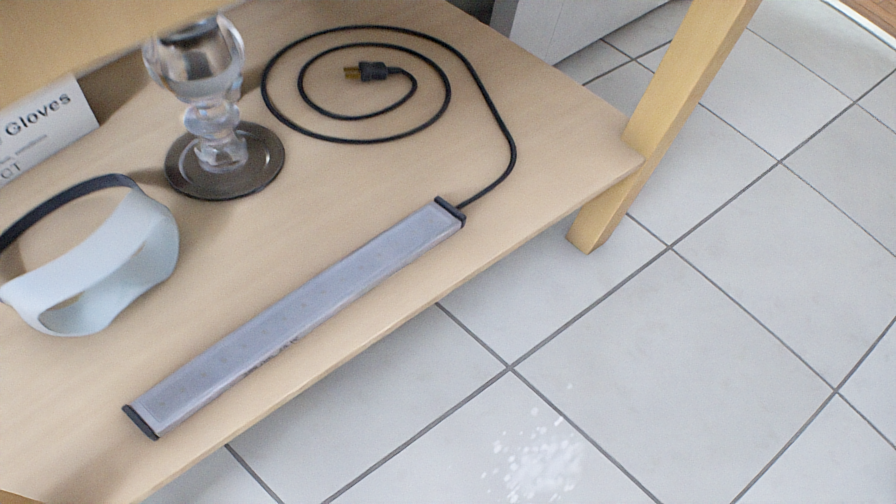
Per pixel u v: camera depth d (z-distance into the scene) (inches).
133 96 24.87
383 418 28.93
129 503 18.70
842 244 34.38
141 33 6.67
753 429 29.60
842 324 32.23
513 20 30.17
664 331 31.36
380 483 27.81
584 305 31.66
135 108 24.60
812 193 35.73
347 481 27.77
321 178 23.51
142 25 6.58
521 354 30.46
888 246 34.64
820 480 28.76
